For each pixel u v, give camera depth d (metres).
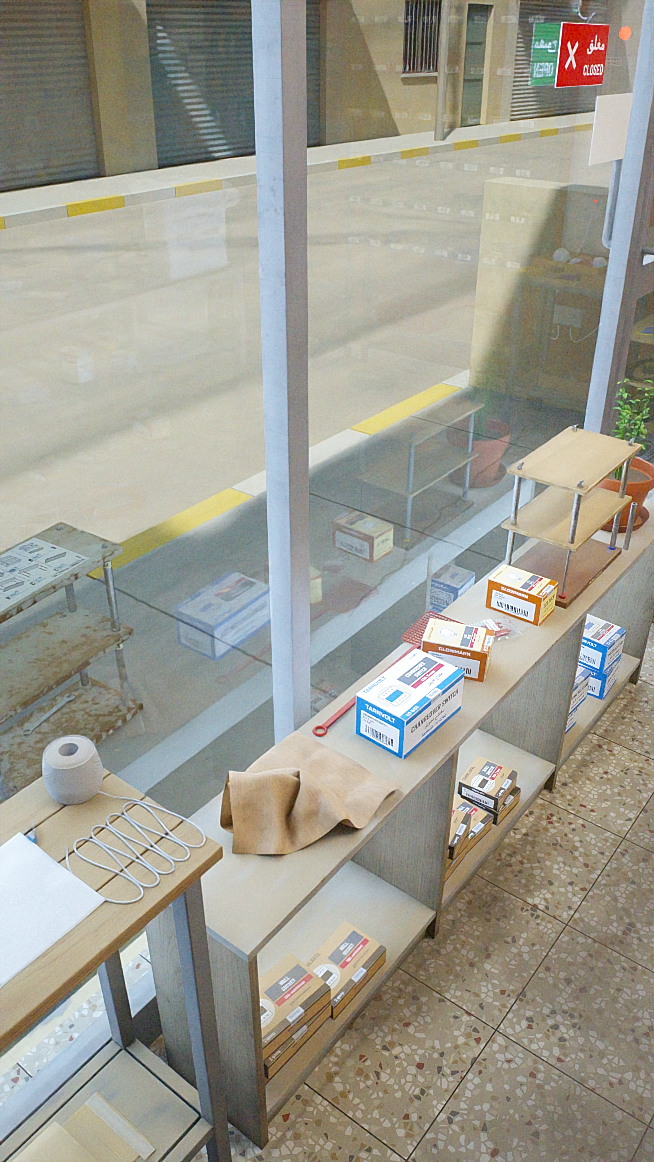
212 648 2.722
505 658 1.757
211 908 1.257
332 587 3.017
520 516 1.948
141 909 0.956
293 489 1.444
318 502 3.551
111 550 2.179
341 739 1.559
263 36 1.127
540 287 4.237
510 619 1.873
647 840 2.075
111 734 2.391
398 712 1.487
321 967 1.646
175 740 2.372
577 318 4.187
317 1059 1.607
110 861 1.011
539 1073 1.603
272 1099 1.477
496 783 1.998
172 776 2.257
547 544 2.114
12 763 2.246
